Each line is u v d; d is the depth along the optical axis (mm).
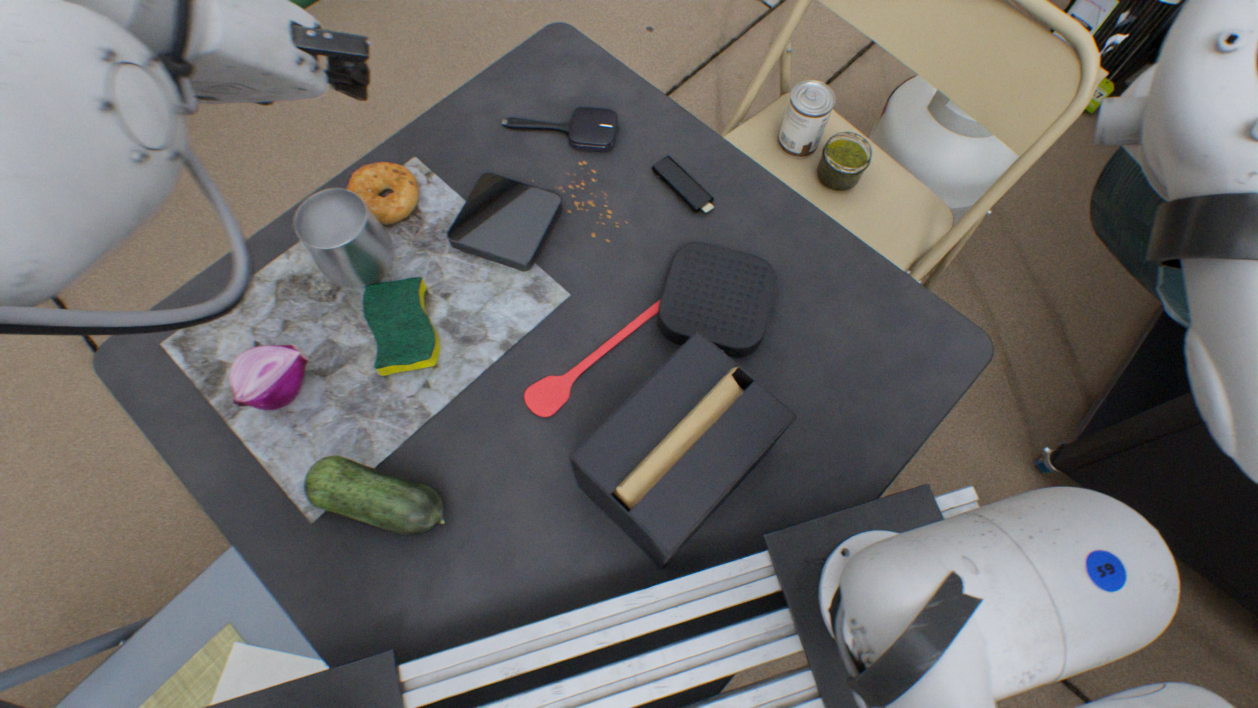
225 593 929
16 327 193
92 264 223
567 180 871
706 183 871
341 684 601
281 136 1777
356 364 767
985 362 779
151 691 882
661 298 773
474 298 801
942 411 755
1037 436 1482
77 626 1314
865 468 729
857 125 1811
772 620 631
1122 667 1305
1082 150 1787
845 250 835
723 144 896
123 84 228
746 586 643
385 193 857
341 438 733
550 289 807
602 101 922
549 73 940
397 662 613
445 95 1837
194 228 1665
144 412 745
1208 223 178
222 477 718
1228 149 172
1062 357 1556
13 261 193
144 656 896
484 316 792
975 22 978
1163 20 1558
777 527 704
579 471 616
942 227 1169
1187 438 1059
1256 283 173
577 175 874
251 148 1761
